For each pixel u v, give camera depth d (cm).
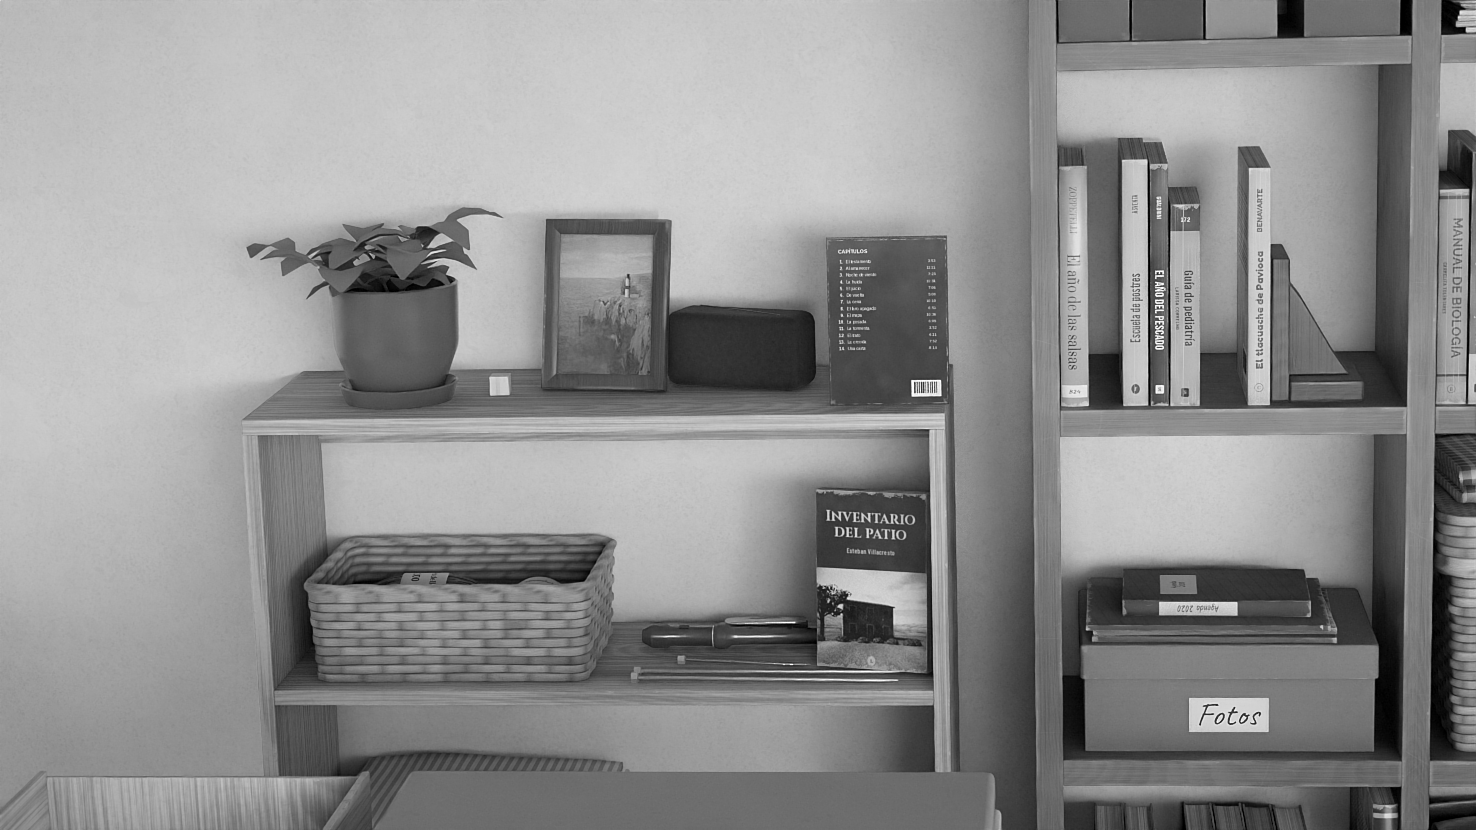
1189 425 334.2
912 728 379.7
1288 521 369.7
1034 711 377.7
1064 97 362.1
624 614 380.5
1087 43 327.0
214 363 379.2
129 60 372.5
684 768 383.8
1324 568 370.5
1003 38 361.4
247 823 237.6
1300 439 367.6
